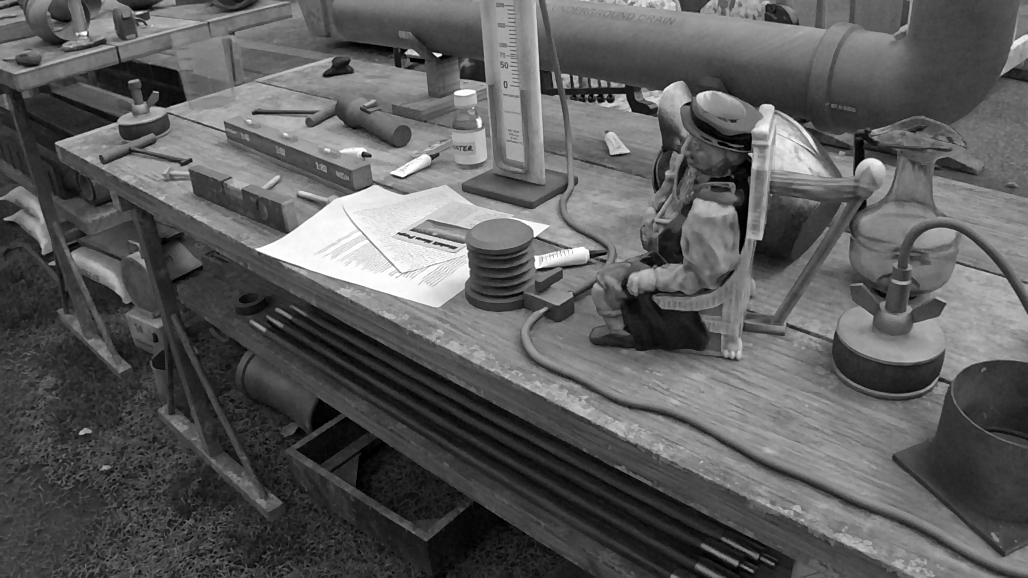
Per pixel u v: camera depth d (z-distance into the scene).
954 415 0.535
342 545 1.426
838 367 0.681
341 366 1.268
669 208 0.733
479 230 0.824
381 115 1.304
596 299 0.733
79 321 2.048
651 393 0.687
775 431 0.632
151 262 1.412
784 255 0.841
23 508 1.548
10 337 2.159
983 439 0.510
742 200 0.661
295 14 6.434
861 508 0.550
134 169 1.297
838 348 0.676
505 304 0.818
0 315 2.275
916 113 0.852
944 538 0.509
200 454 1.655
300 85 1.682
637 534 0.917
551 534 0.962
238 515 1.511
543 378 0.717
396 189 1.133
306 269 0.932
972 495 0.528
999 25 0.772
